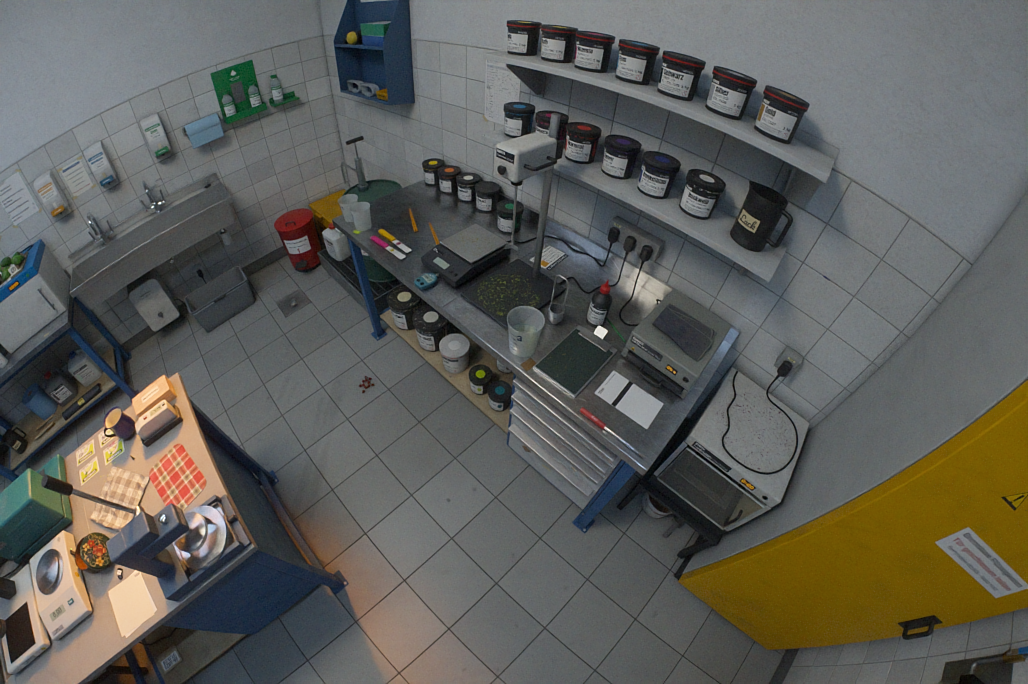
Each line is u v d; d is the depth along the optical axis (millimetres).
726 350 1356
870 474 696
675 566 1644
